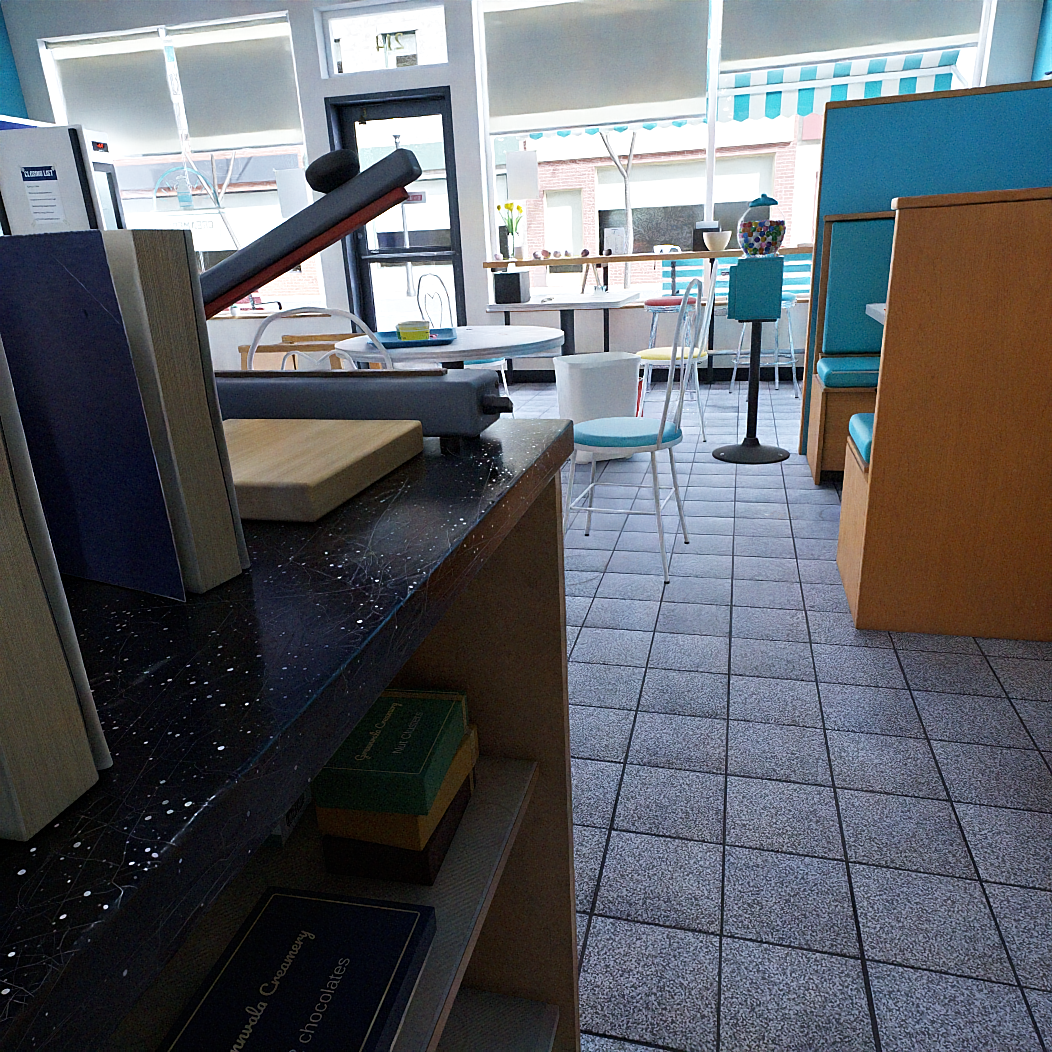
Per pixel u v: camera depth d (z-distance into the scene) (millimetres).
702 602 2413
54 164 4319
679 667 2053
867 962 1210
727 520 3100
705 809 1541
